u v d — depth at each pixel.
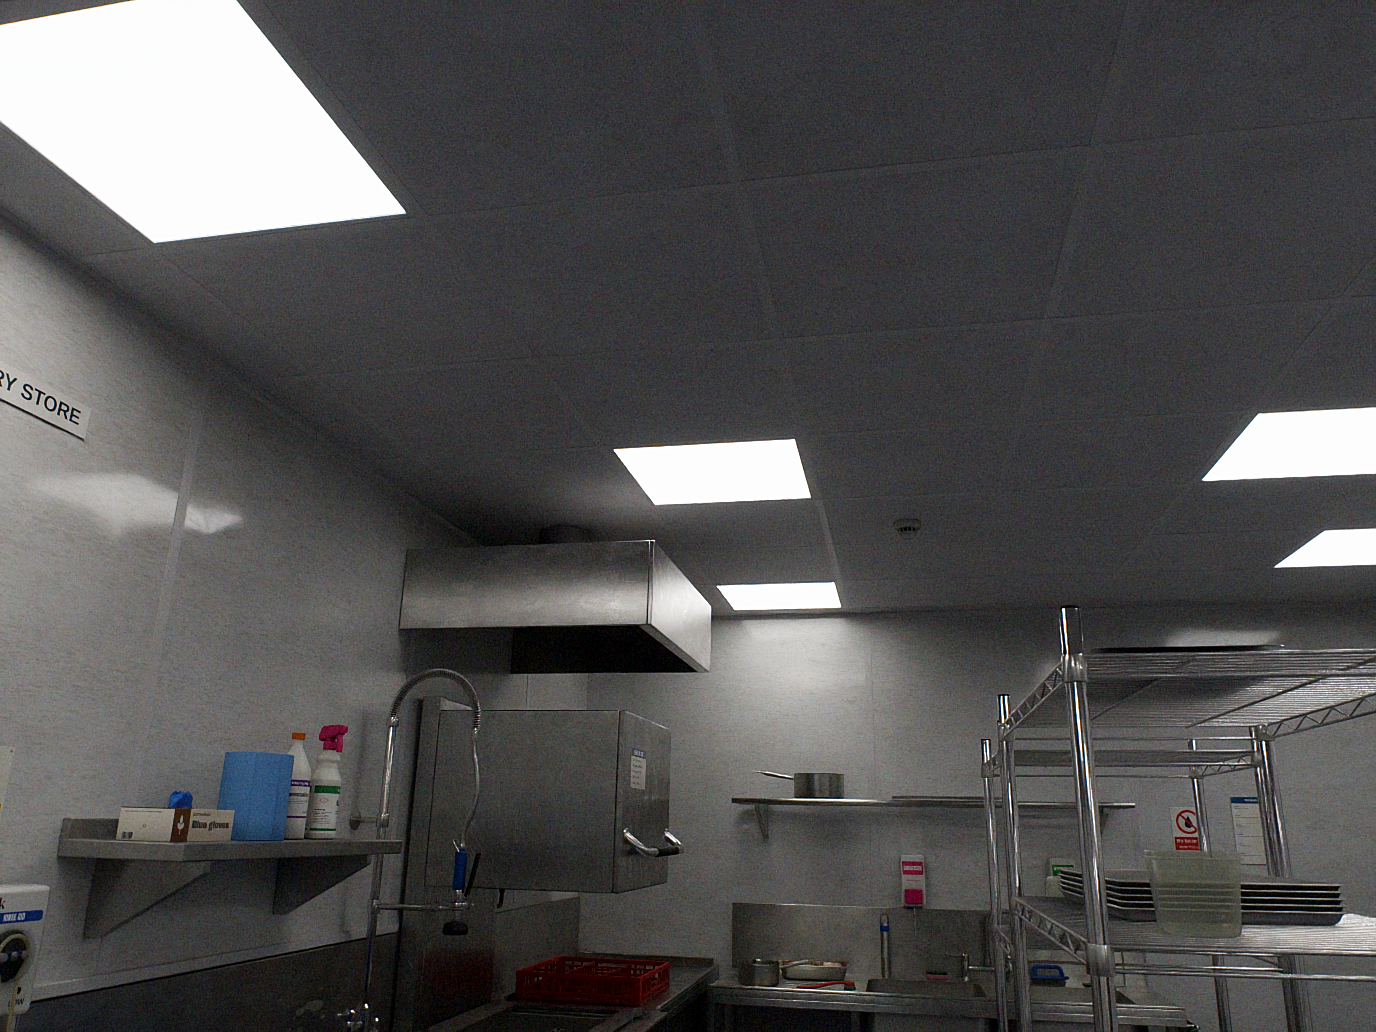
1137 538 3.806
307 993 2.721
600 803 3.222
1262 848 4.510
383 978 3.123
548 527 3.819
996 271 2.015
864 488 3.317
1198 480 3.169
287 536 2.761
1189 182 1.722
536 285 2.107
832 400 2.642
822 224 1.872
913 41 1.429
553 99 1.562
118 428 2.160
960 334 2.274
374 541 3.229
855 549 4.041
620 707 5.324
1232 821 4.573
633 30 1.421
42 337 1.969
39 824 1.913
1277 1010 4.318
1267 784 2.009
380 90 1.548
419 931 3.234
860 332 2.273
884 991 4.513
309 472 2.879
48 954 1.918
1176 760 2.383
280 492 2.737
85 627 2.048
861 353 2.377
